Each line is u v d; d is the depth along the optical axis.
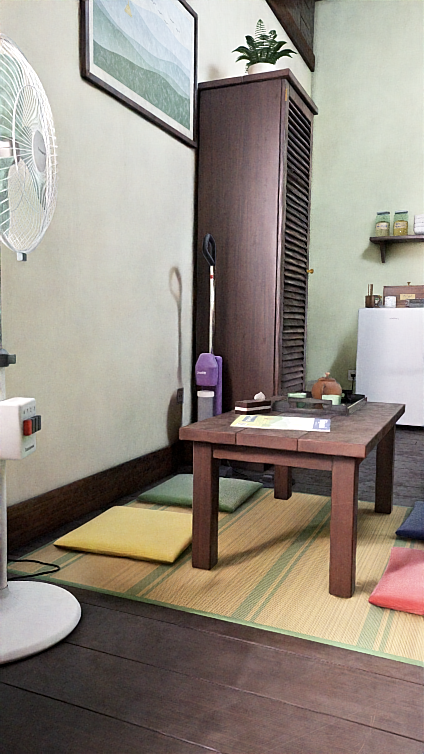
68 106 2.053
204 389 2.858
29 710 1.122
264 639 1.378
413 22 4.486
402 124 4.560
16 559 1.810
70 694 1.169
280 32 4.045
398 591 1.535
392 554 1.796
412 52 4.501
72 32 2.057
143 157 2.512
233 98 2.853
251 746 1.035
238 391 2.945
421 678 1.241
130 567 1.760
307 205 3.202
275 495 2.471
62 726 1.079
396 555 1.777
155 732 1.066
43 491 2.024
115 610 1.509
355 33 4.652
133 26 2.381
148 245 2.582
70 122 2.066
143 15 2.445
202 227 2.961
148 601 1.548
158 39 2.562
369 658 1.310
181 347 2.916
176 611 1.503
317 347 4.932
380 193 4.655
